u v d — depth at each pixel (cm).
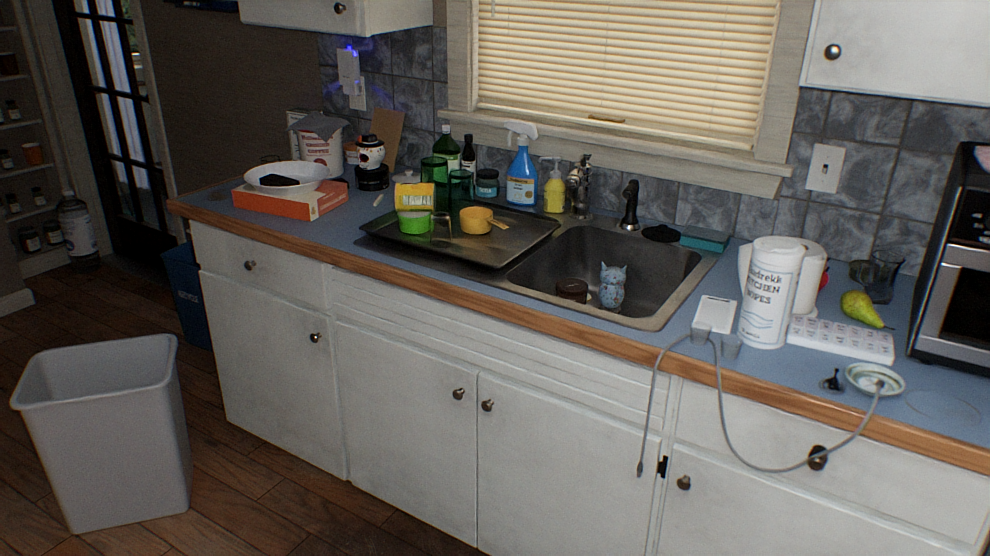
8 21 333.8
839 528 132.0
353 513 219.6
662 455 150.3
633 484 154.9
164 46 285.8
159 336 218.0
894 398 123.5
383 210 202.0
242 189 200.4
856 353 134.6
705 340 140.2
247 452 244.3
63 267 372.9
